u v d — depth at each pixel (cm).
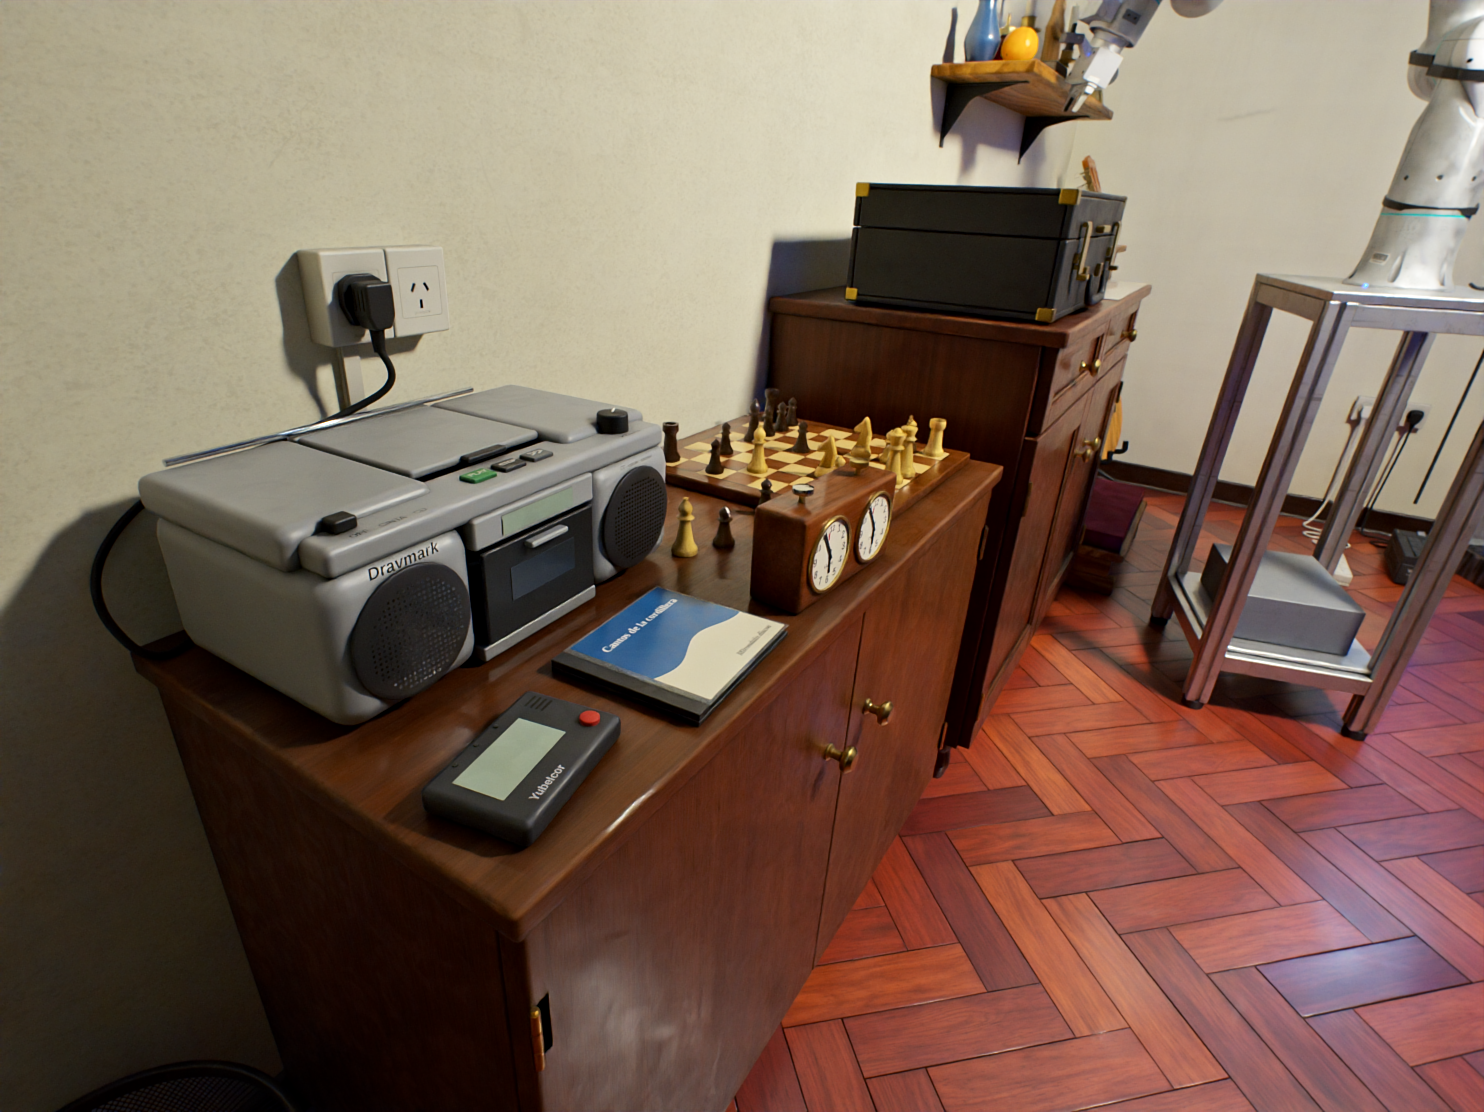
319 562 44.2
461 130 70.1
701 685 54.4
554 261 83.8
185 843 66.3
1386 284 134.0
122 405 53.8
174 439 57.2
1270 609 154.5
